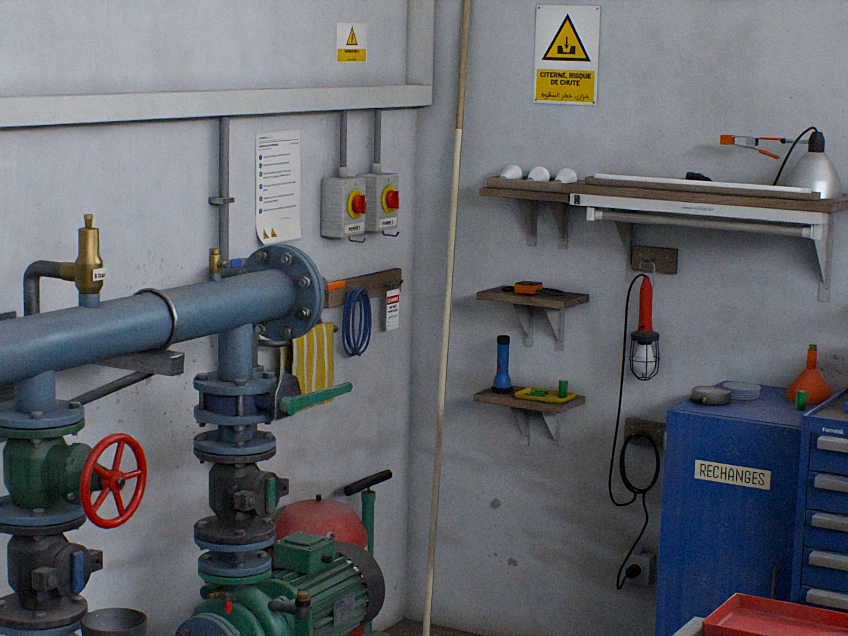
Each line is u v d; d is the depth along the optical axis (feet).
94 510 9.543
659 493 15.314
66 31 11.628
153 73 12.518
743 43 14.323
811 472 12.498
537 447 15.898
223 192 13.264
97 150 12.053
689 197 13.731
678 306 14.966
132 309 10.461
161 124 12.668
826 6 13.912
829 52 13.953
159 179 12.718
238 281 11.519
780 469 13.163
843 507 12.406
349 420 15.574
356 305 15.467
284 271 12.015
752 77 14.324
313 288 11.906
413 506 16.711
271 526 11.912
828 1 13.897
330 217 14.700
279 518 14.285
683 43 14.599
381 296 15.852
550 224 15.504
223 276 13.081
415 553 16.777
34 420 9.667
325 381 14.514
